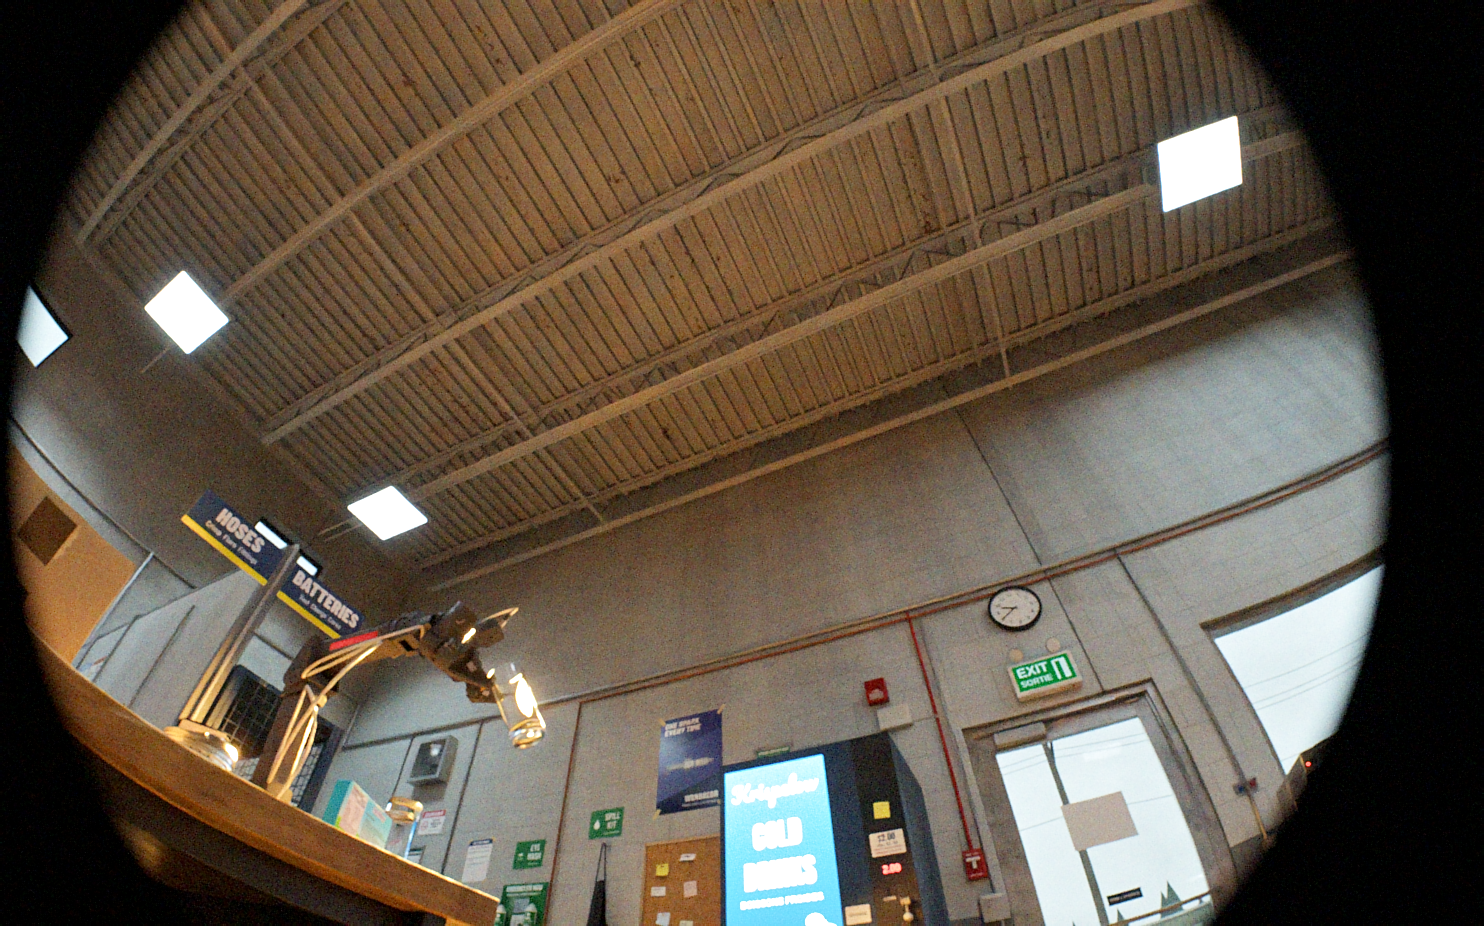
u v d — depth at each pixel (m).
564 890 3.387
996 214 4.265
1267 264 4.269
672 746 3.808
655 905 3.091
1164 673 2.759
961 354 5.055
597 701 4.367
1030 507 3.853
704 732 3.778
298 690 1.069
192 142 3.950
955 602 3.629
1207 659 2.692
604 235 4.441
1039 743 2.915
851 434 4.988
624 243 4.001
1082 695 2.892
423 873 0.693
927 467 4.536
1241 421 3.490
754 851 2.393
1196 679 2.658
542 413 5.479
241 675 2.272
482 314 4.344
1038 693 2.966
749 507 5.146
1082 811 2.594
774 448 5.584
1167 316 4.439
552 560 5.933
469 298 4.858
